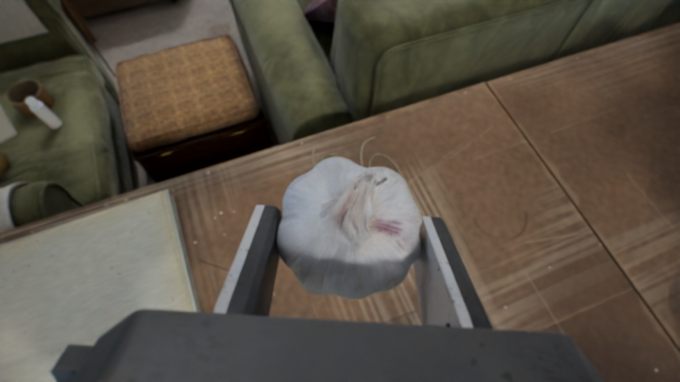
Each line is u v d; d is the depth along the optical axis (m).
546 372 0.071
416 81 0.671
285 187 0.503
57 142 0.865
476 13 0.597
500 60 0.708
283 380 0.066
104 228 0.448
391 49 0.572
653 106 0.580
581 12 0.677
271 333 0.074
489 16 0.605
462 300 0.100
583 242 0.477
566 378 0.071
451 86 0.724
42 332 0.394
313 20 1.044
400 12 0.577
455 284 0.106
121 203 0.487
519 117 0.564
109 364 0.066
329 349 0.072
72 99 0.934
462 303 0.099
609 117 0.568
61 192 0.678
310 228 0.114
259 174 0.511
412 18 0.576
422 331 0.077
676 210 0.500
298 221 0.117
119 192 0.895
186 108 1.049
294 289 0.443
